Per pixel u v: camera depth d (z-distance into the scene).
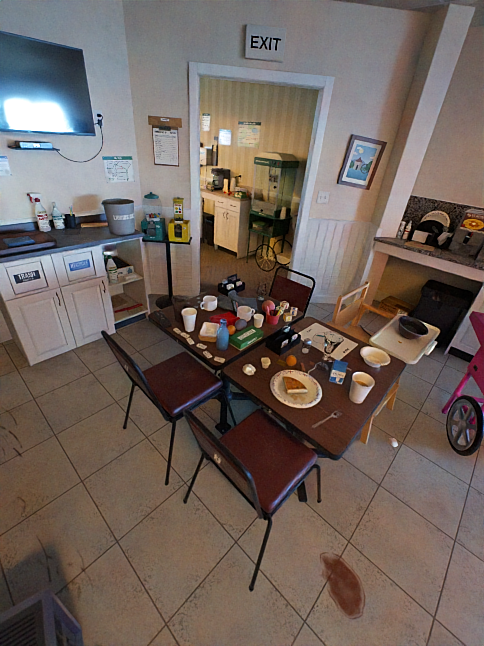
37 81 1.947
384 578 1.335
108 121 2.420
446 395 2.385
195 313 1.574
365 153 2.731
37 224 2.341
